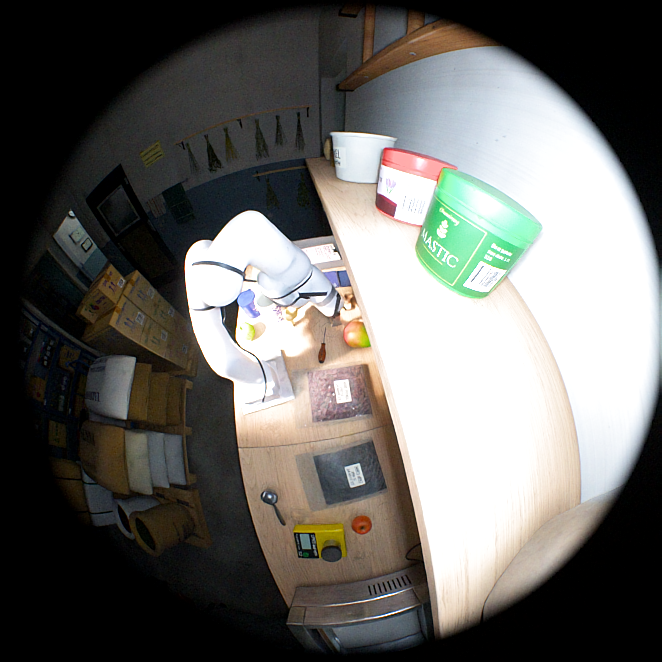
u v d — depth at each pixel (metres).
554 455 0.057
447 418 0.089
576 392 0.074
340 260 0.830
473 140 0.121
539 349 0.111
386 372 0.108
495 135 0.086
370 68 0.122
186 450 0.954
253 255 0.231
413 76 0.107
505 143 0.082
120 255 1.211
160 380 0.954
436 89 0.100
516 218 0.064
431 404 0.094
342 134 0.199
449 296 0.138
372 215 0.206
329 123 0.919
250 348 0.642
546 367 0.101
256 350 0.638
